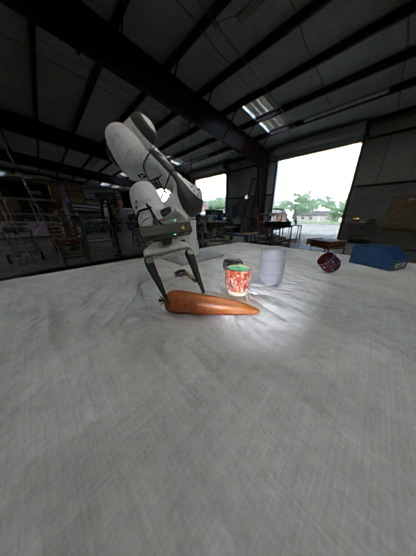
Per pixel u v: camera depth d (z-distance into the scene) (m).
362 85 5.041
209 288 0.582
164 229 0.383
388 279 0.681
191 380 0.253
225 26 3.843
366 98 5.204
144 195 0.447
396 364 0.283
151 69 4.656
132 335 0.348
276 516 0.138
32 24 3.952
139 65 4.456
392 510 0.141
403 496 0.148
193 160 11.094
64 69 5.262
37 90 6.260
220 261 0.943
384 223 6.883
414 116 5.811
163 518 0.137
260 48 4.163
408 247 6.205
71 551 0.123
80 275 0.701
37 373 0.262
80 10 3.540
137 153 0.513
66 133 8.727
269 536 0.129
